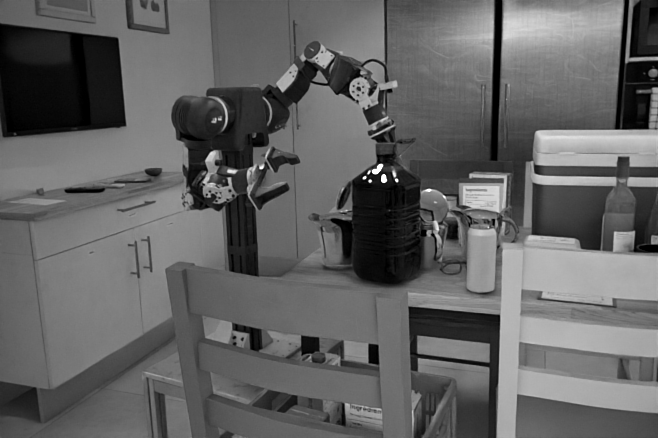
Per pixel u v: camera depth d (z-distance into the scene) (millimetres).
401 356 832
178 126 1487
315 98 3719
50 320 2232
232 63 3851
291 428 959
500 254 1752
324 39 3628
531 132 3270
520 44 3202
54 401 2355
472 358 2793
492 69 3274
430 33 3338
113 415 2360
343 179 3763
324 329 871
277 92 1725
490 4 3211
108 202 2506
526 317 1092
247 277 917
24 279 2198
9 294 2236
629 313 1285
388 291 837
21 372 2296
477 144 3374
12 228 2168
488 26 3235
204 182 1363
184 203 1581
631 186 1682
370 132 1519
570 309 1323
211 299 957
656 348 1028
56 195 2496
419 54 3379
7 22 2401
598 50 3090
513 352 1107
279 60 3746
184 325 999
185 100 1476
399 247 1449
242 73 3842
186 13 3594
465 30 3277
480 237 1382
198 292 970
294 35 3638
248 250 1684
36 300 2199
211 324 3279
